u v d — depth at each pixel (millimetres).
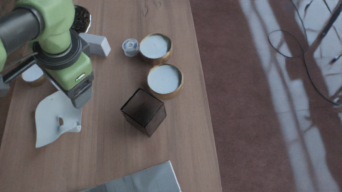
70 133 647
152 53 716
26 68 309
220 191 548
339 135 1625
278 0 2289
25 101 708
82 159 610
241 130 1716
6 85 300
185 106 655
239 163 1611
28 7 221
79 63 332
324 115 1706
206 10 2286
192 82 687
